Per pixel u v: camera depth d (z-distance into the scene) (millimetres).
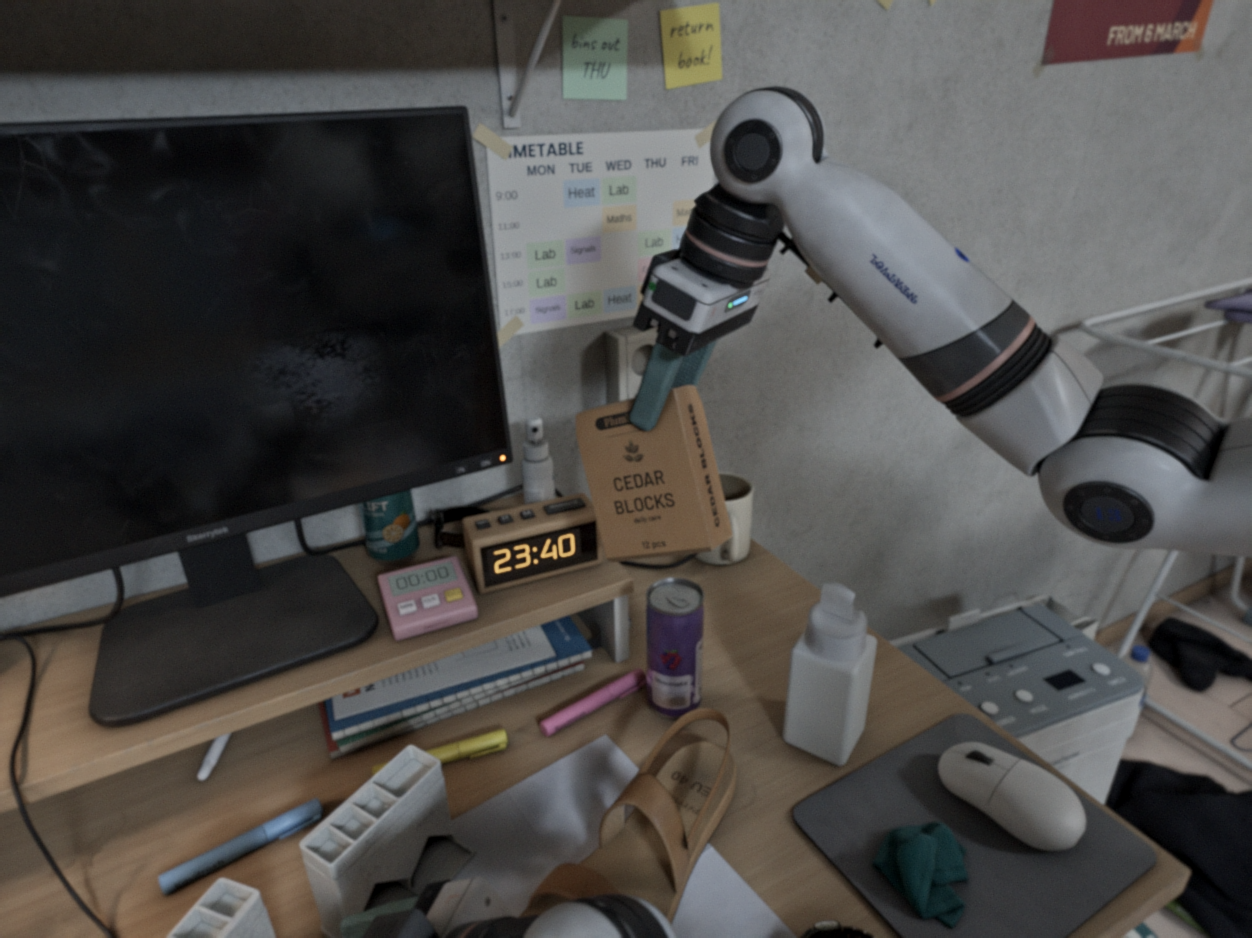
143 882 624
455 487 919
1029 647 1190
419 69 733
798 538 1249
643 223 901
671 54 840
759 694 788
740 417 1090
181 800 692
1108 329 1433
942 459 1349
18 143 522
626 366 925
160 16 632
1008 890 598
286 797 691
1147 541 488
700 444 631
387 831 569
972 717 751
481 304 711
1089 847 629
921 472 1335
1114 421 485
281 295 626
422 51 728
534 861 629
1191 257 1469
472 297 705
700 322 537
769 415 1115
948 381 510
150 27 631
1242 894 1311
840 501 1263
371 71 715
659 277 538
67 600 766
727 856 631
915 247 493
